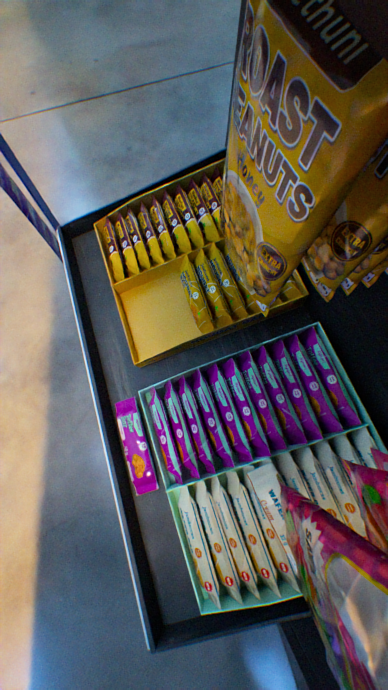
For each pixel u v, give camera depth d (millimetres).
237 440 331
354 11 67
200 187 440
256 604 287
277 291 152
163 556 346
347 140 74
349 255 141
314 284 183
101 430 371
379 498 135
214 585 299
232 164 133
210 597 315
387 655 64
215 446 340
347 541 89
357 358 324
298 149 89
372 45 65
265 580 309
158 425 353
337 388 323
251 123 107
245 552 301
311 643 390
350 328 319
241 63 102
